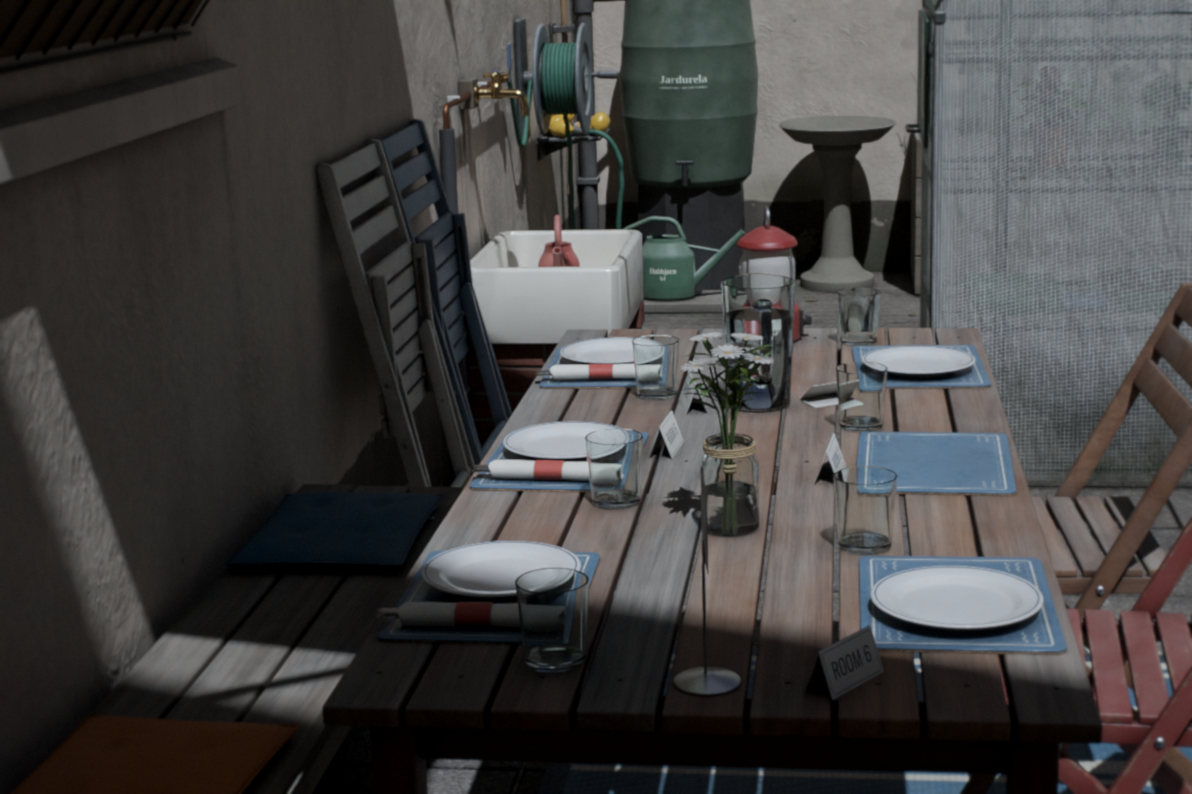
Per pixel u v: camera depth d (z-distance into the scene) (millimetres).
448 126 4889
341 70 3984
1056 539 3168
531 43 6402
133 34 2817
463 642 2033
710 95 7214
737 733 1836
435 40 4900
